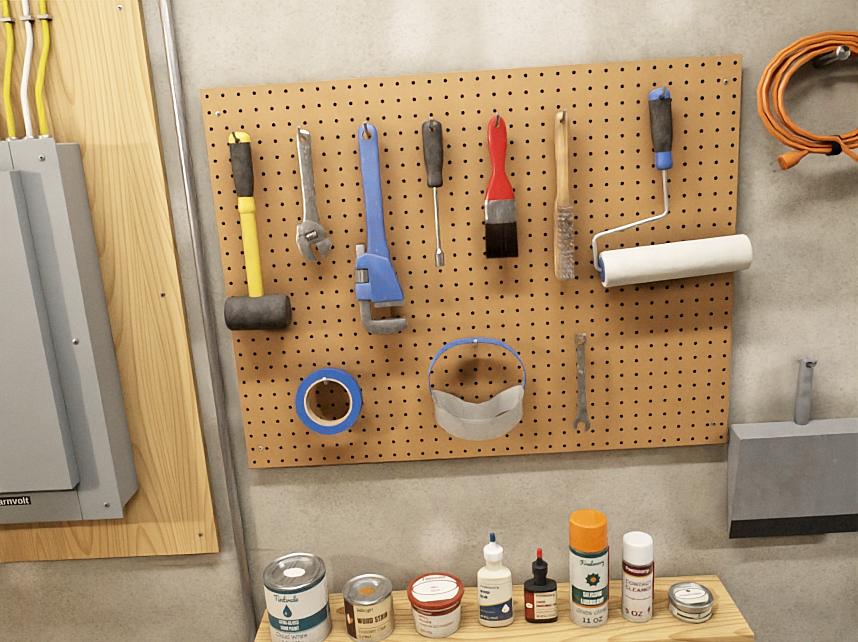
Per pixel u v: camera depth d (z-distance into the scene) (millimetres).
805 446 1266
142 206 1213
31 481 1202
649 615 1275
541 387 1282
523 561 1391
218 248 1248
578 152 1182
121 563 1400
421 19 1155
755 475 1290
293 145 1183
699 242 1165
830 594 1404
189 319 1279
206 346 1291
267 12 1154
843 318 1268
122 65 1158
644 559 1242
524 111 1167
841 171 1207
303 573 1277
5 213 1093
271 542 1386
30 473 1198
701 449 1331
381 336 1261
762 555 1384
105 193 1209
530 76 1154
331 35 1162
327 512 1369
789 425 1288
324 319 1255
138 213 1216
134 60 1156
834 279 1252
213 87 1183
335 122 1174
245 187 1159
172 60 1153
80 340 1173
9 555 1378
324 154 1186
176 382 1289
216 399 1292
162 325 1264
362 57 1169
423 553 1389
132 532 1363
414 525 1374
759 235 1234
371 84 1159
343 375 1238
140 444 1319
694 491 1352
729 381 1299
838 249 1239
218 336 1286
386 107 1167
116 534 1365
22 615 1431
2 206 1091
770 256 1243
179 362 1280
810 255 1242
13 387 1162
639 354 1265
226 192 1203
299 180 1197
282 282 1239
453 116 1170
